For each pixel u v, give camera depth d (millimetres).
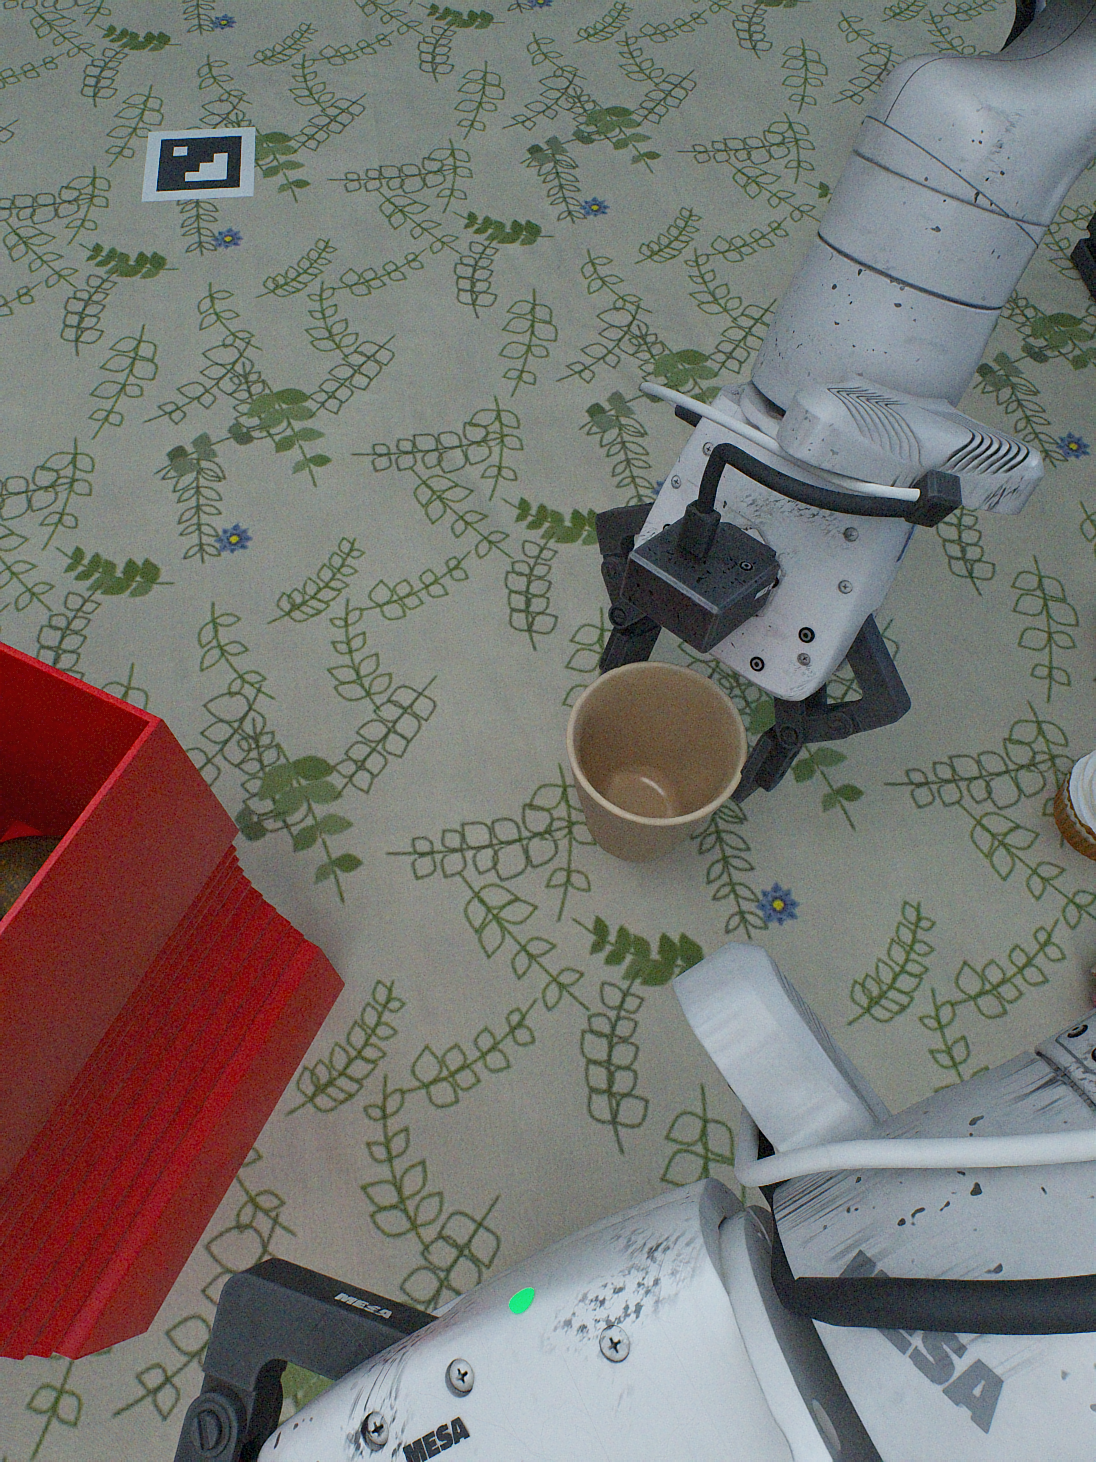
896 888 530
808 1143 184
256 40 852
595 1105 479
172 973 337
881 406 312
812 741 426
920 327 322
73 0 872
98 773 315
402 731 565
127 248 735
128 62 835
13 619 592
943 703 580
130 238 740
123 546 617
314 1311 189
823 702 436
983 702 581
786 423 313
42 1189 319
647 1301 158
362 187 771
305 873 527
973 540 633
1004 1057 493
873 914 523
